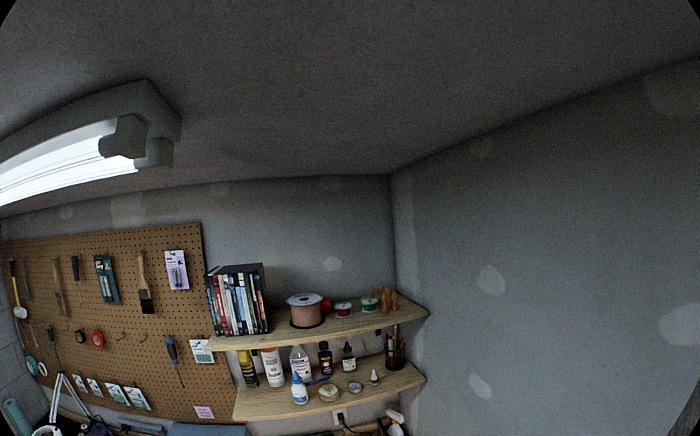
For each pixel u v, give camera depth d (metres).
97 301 0.529
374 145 0.508
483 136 0.434
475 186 0.479
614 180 0.185
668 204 0.105
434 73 0.223
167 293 0.639
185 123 0.267
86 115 0.121
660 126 0.099
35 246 0.394
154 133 0.198
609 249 0.198
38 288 0.385
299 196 0.810
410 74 0.227
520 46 0.150
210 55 0.152
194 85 0.189
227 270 0.594
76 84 0.096
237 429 0.652
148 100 0.158
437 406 0.616
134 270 0.599
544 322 0.305
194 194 0.700
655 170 0.120
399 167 0.781
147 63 0.128
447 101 0.293
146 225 0.640
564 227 0.277
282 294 0.787
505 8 0.108
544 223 0.316
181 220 0.684
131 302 0.587
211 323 0.685
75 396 0.371
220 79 0.193
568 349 0.245
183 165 0.459
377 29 0.154
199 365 0.658
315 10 0.127
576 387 0.207
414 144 0.513
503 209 0.407
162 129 0.198
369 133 0.426
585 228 0.239
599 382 0.169
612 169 0.186
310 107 0.297
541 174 0.313
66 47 0.054
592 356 0.197
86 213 0.541
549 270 0.306
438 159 0.601
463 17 0.130
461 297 0.543
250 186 0.760
